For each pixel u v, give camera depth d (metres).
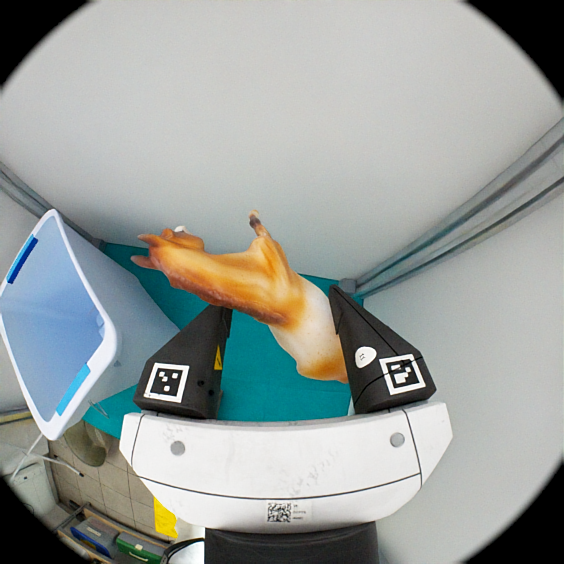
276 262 0.140
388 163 0.192
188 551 0.220
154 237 0.096
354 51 0.091
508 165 0.122
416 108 0.121
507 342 0.146
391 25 0.061
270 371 0.536
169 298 0.563
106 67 0.093
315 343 0.147
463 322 0.227
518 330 0.134
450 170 0.169
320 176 0.238
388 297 0.460
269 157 0.221
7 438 0.443
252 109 0.160
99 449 0.944
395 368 0.085
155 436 0.061
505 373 0.137
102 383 0.219
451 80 0.082
